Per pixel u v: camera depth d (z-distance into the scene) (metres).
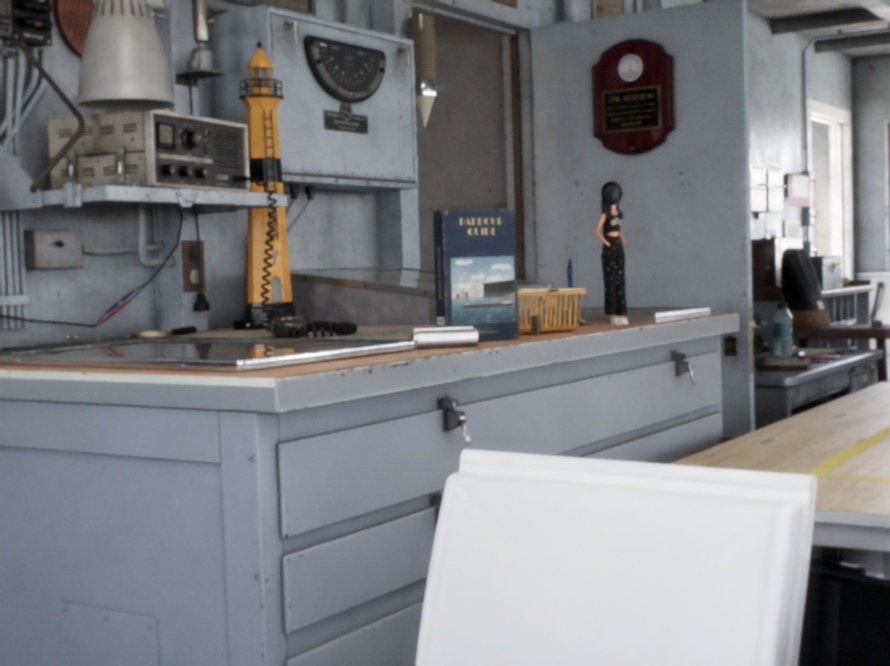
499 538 1.449
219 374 1.644
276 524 1.619
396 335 2.365
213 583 1.650
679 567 1.311
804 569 1.288
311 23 3.042
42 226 2.584
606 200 2.576
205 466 1.645
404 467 1.849
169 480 1.683
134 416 1.707
